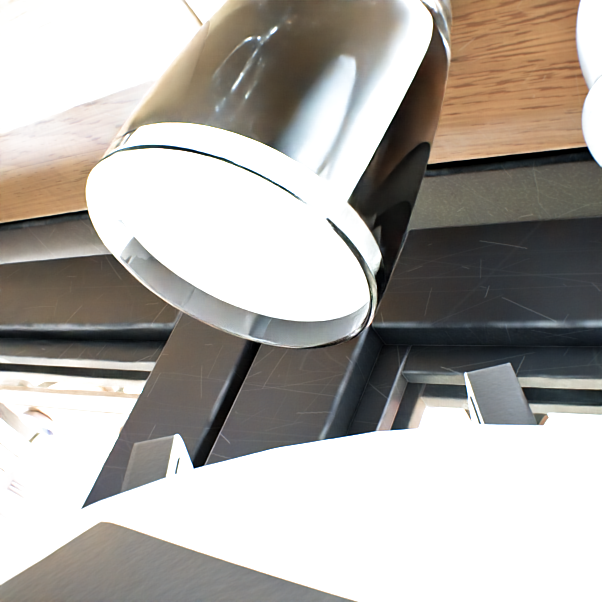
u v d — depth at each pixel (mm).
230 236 231
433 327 289
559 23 256
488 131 305
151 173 220
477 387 74
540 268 278
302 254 225
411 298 300
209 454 304
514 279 281
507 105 292
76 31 341
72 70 364
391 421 292
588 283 264
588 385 259
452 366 286
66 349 415
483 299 283
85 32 340
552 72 272
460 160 324
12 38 360
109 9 324
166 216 235
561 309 263
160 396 338
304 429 288
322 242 217
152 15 319
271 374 313
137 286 396
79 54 353
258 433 298
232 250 236
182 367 342
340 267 224
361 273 222
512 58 274
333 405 289
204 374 332
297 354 312
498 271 287
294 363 310
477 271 292
